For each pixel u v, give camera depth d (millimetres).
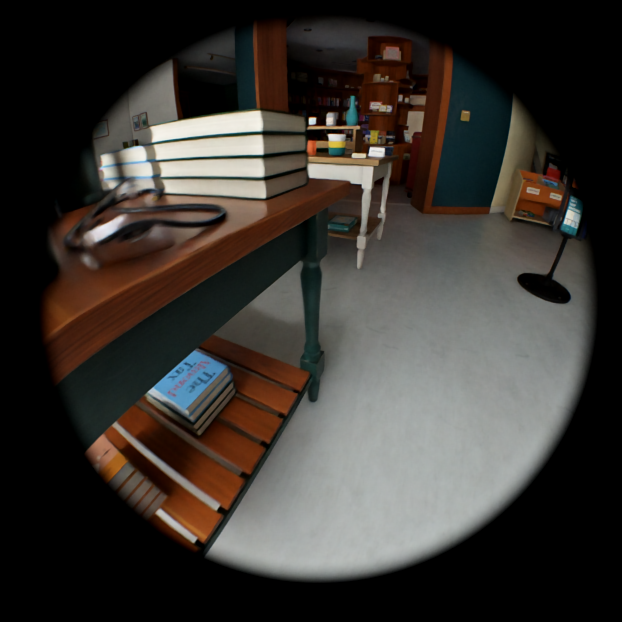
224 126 341
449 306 1445
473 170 2943
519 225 2964
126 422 624
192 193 424
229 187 392
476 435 795
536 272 1842
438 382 994
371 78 4502
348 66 6206
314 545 554
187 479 519
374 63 4171
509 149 2913
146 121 5400
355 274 1772
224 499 490
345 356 1119
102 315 148
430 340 1204
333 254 2066
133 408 663
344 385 989
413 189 3494
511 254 2134
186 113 5216
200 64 5241
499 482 651
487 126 2654
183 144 378
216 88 7776
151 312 184
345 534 576
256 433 625
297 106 6564
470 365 1064
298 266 1877
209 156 367
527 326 1280
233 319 1338
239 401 704
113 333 158
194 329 310
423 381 1001
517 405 879
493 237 2506
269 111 327
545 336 1206
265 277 434
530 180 2963
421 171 3178
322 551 541
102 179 575
